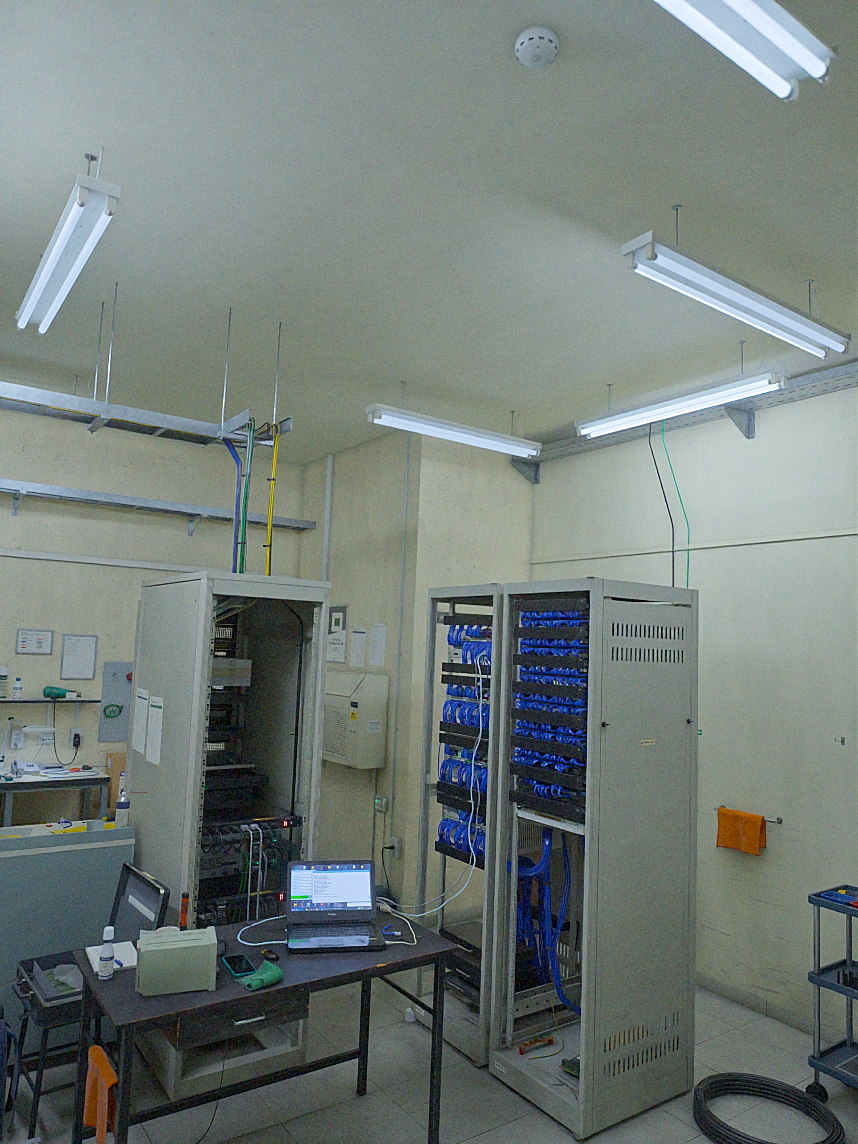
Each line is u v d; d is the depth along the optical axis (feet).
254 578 10.856
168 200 9.006
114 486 19.289
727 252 9.657
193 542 20.347
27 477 18.176
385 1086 10.635
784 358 12.972
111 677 18.936
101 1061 7.843
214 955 7.884
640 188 8.406
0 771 17.121
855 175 8.005
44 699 17.514
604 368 13.786
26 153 8.204
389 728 17.473
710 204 8.645
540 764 11.675
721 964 13.998
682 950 10.804
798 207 8.624
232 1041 11.661
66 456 18.691
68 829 11.762
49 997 9.159
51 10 6.282
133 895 10.683
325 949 8.935
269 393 15.950
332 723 18.117
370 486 19.132
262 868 11.577
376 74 6.874
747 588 14.266
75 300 11.827
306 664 11.887
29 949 10.601
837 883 12.477
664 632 10.965
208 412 17.466
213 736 12.699
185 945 7.840
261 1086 9.627
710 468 15.144
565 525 18.245
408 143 7.812
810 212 8.709
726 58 6.512
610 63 6.629
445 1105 10.246
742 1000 13.578
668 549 15.738
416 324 12.231
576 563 17.846
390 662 17.683
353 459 19.962
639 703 10.580
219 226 9.538
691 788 11.108
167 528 19.980
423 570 17.273
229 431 11.666
